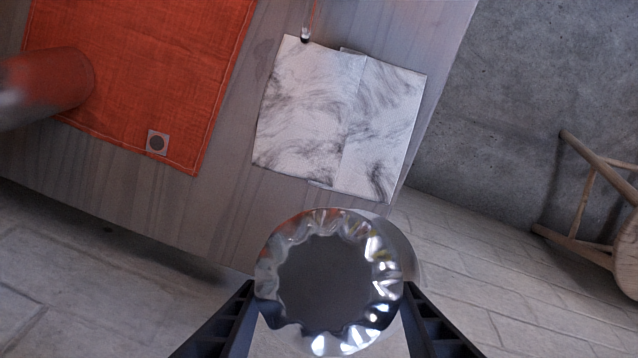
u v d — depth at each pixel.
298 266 0.131
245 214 0.558
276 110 0.519
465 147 1.418
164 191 0.558
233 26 0.495
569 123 1.368
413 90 0.496
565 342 0.848
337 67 0.493
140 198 0.563
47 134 0.549
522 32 1.304
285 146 0.530
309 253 0.132
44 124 0.545
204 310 0.604
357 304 0.127
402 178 0.531
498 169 1.430
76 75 0.472
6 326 0.446
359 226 0.135
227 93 0.518
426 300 0.138
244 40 0.500
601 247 1.305
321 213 0.138
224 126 0.529
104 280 0.583
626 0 1.239
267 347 0.580
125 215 0.572
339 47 0.495
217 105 0.522
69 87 0.460
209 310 0.608
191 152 0.540
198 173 0.548
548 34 1.297
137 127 0.536
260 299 0.133
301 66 0.502
